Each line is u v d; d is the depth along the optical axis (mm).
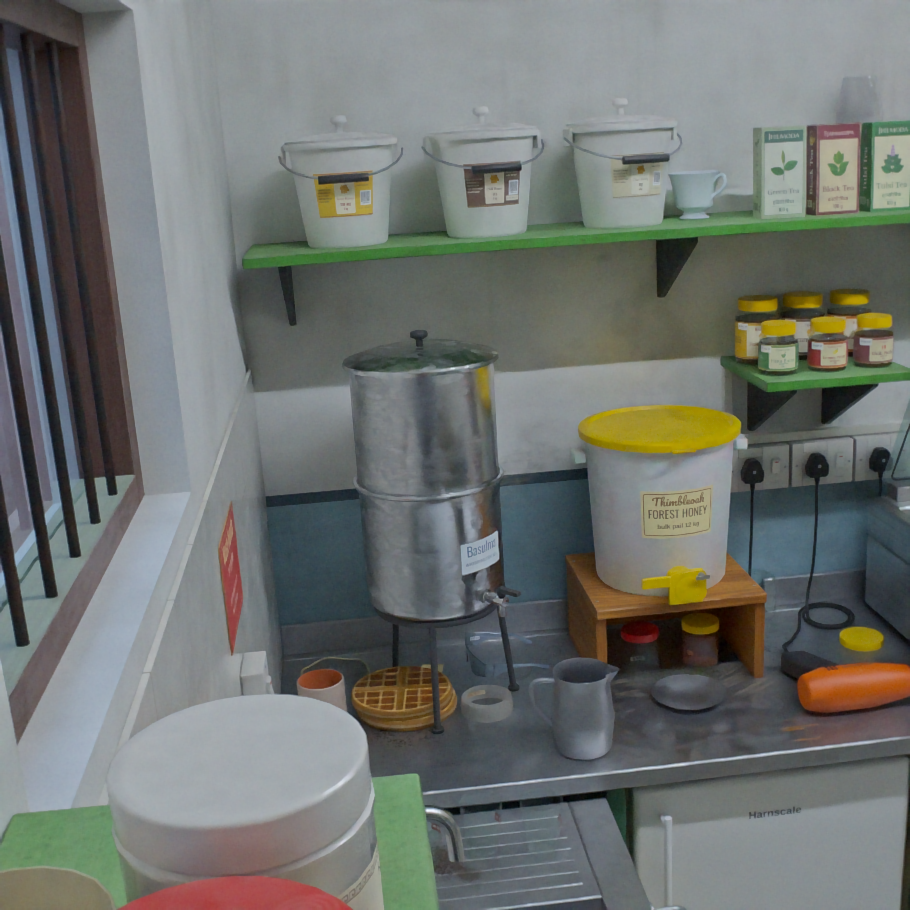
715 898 1913
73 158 1135
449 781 1788
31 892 401
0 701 559
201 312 1499
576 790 1785
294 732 396
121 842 363
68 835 533
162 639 971
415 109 2035
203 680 1182
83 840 528
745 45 2062
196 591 1190
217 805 354
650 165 1896
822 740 1831
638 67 2054
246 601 1671
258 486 2042
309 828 353
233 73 1988
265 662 1551
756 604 2011
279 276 1885
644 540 1985
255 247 2004
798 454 2240
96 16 1135
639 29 2037
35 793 684
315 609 2261
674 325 2185
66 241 1155
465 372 1804
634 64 2052
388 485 1846
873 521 2227
